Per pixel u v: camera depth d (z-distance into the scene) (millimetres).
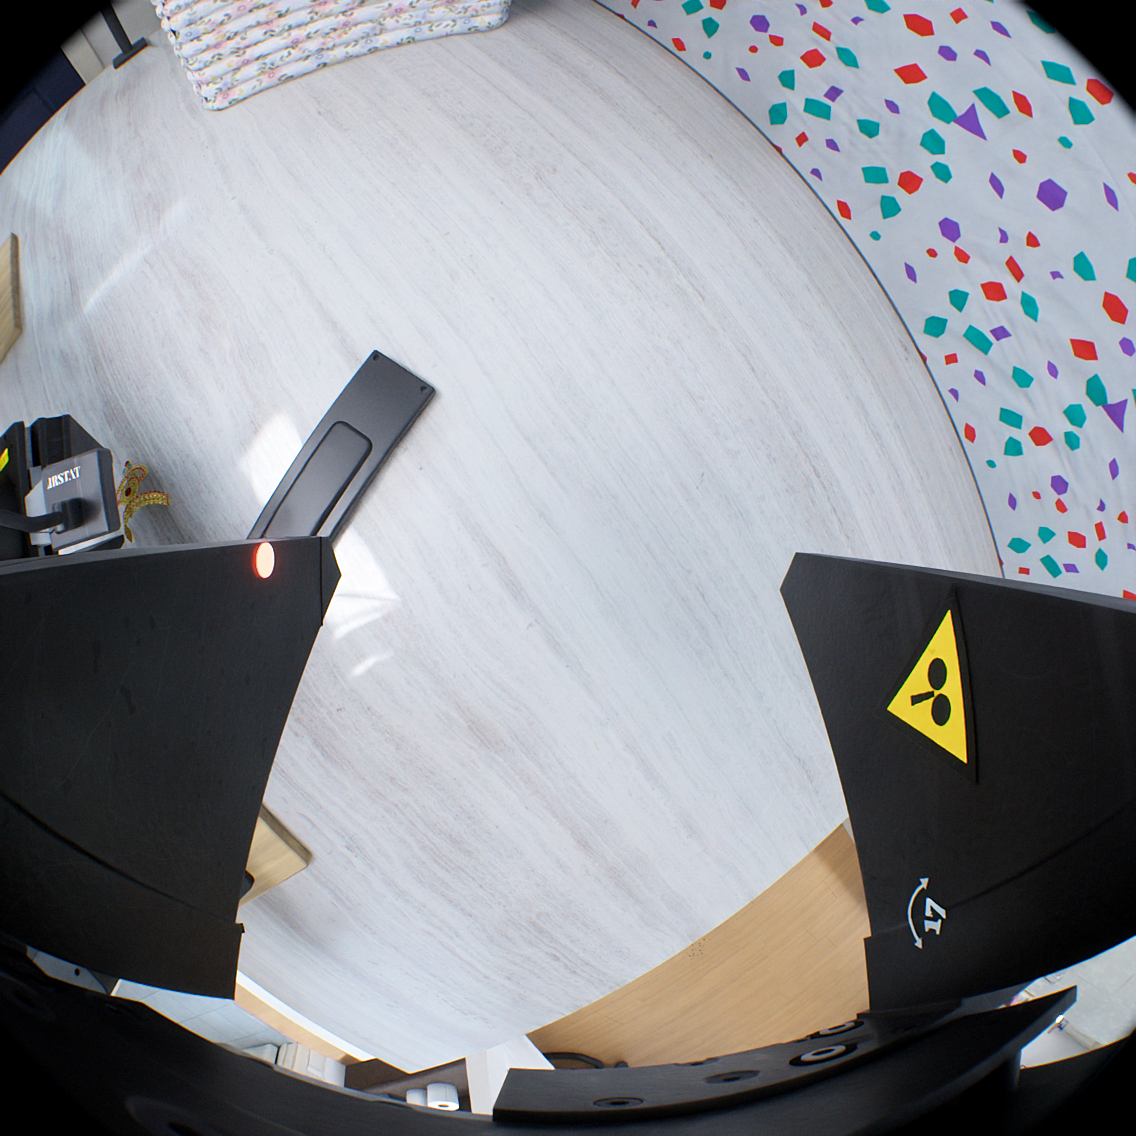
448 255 303
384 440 294
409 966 346
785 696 385
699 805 380
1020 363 279
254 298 278
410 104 277
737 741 380
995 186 181
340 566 312
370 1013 344
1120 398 188
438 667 330
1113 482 234
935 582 54
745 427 356
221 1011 1092
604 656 351
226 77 190
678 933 394
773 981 1543
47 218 190
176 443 277
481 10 236
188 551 51
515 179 305
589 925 374
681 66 314
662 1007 1435
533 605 338
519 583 335
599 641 349
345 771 323
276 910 319
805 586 93
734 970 1477
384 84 267
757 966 1502
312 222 279
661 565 353
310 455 285
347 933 333
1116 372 179
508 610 336
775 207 346
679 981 1428
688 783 375
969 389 355
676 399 344
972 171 190
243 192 260
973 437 386
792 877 1460
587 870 367
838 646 79
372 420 291
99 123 175
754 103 307
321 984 332
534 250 314
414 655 326
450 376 314
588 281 324
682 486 351
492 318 315
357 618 317
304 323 289
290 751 314
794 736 392
